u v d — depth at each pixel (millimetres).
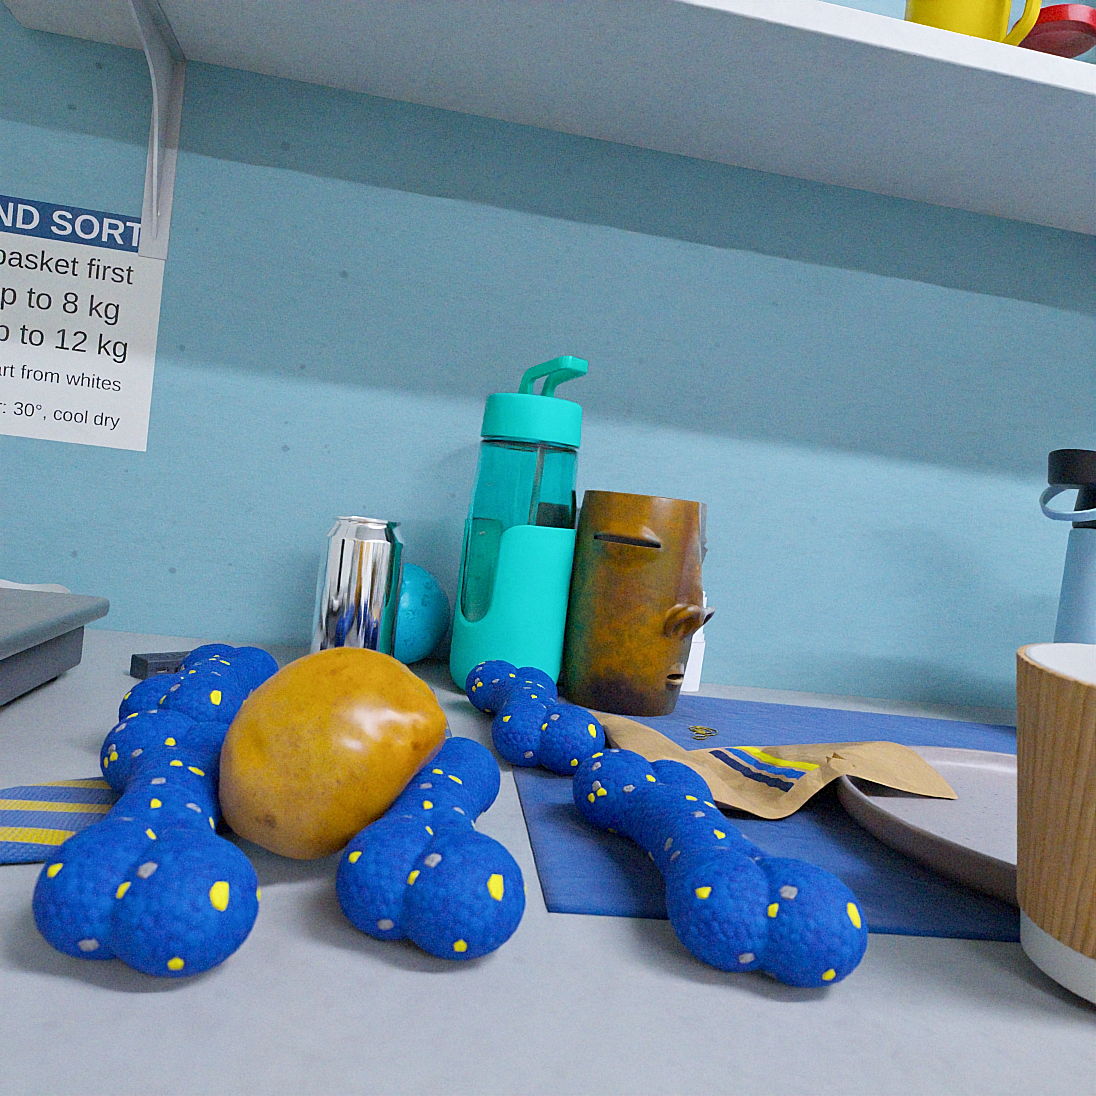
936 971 326
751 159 840
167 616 799
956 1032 286
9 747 449
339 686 335
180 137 776
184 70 771
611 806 404
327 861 358
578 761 497
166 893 251
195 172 780
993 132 732
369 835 302
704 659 885
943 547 921
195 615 803
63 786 395
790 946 287
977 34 702
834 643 907
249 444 801
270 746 321
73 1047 228
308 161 795
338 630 677
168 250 780
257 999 258
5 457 769
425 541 833
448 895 279
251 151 786
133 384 782
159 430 788
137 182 772
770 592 892
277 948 287
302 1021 250
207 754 359
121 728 376
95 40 758
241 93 782
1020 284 917
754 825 463
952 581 925
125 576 791
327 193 799
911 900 388
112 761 366
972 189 848
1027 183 821
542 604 685
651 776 412
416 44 700
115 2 691
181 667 567
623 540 774
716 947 293
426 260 817
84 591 786
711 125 779
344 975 276
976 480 922
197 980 264
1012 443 927
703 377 867
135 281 777
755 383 876
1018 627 941
